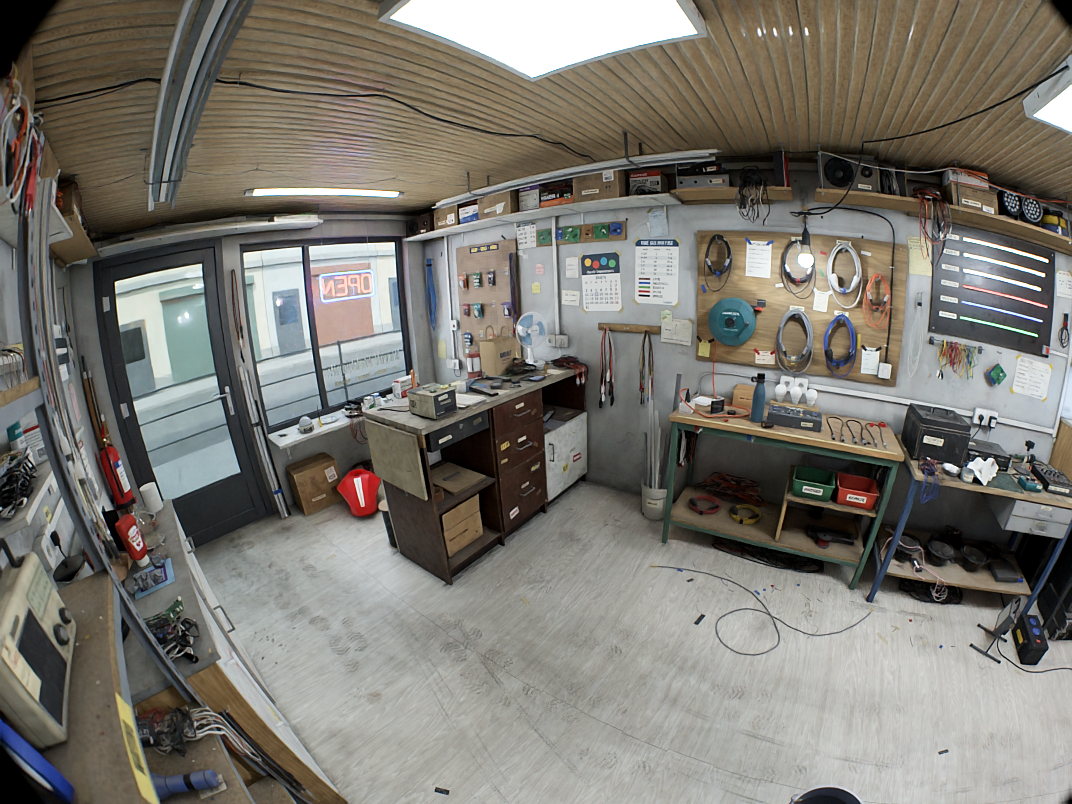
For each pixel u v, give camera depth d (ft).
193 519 7.010
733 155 6.088
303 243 8.790
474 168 7.243
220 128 2.956
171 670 1.440
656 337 8.452
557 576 7.101
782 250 6.358
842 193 4.737
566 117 4.901
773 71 2.916
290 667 4.618
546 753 3.762
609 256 8.500
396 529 7.465
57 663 0.451
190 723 1.322
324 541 7.977
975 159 2.913
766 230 6.458
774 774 2.984
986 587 3.810
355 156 5.429
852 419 6.313
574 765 3.583
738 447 8.033
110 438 4.981
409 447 6.020
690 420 6.769
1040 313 3.367
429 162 6.472
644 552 7.632
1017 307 3.714
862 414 6.293
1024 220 2.952
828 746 3.091
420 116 4.362
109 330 4.813
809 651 4.674
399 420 6.238
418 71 3.162
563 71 3.485
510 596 6.611
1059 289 2.926
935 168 3.581
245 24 1.487
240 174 4.618
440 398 6.159
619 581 6.874
